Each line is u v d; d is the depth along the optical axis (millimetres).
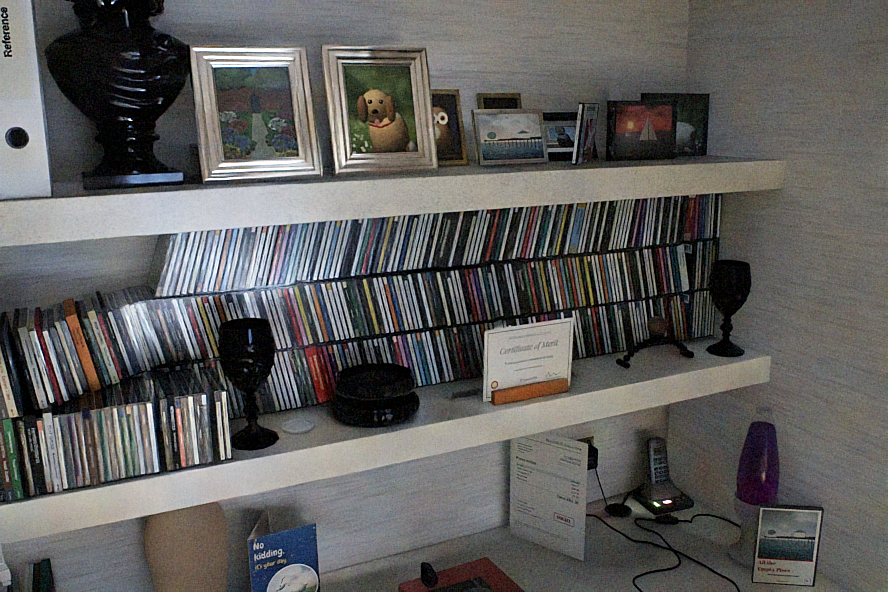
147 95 1235
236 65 1291
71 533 1530
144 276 1498
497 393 1536
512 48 1746
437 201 1370
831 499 1712
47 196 1132
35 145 1111
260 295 1456
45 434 1170
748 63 1789
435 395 1601
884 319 1551
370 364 1548
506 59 1745
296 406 1532
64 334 1222
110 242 1459
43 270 1417
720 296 1797
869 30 1506
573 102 1843
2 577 1163
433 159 1440
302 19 1533
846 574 1693
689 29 1944
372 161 1389
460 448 1492
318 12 1544
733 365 1775
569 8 1789
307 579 1627
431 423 1457
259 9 1494
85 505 1206
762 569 1715
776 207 1766
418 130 1429
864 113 1539
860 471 1637
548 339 1578
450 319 1643
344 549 1810
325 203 1282
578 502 1809
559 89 1820
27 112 1098
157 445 1249
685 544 1892
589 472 2092
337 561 1808
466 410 1518
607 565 1811
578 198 1498
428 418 1481
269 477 1333
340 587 1741
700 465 2085
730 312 1815
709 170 1629
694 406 2082
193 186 1246
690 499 2060
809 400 1740
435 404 1552
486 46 1717
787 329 1776
